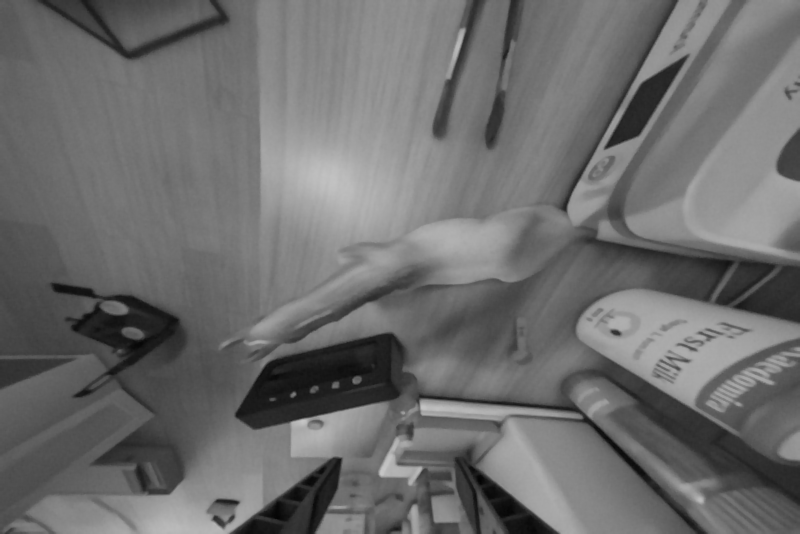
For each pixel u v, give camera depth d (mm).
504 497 75
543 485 235
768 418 130
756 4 105
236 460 1897
